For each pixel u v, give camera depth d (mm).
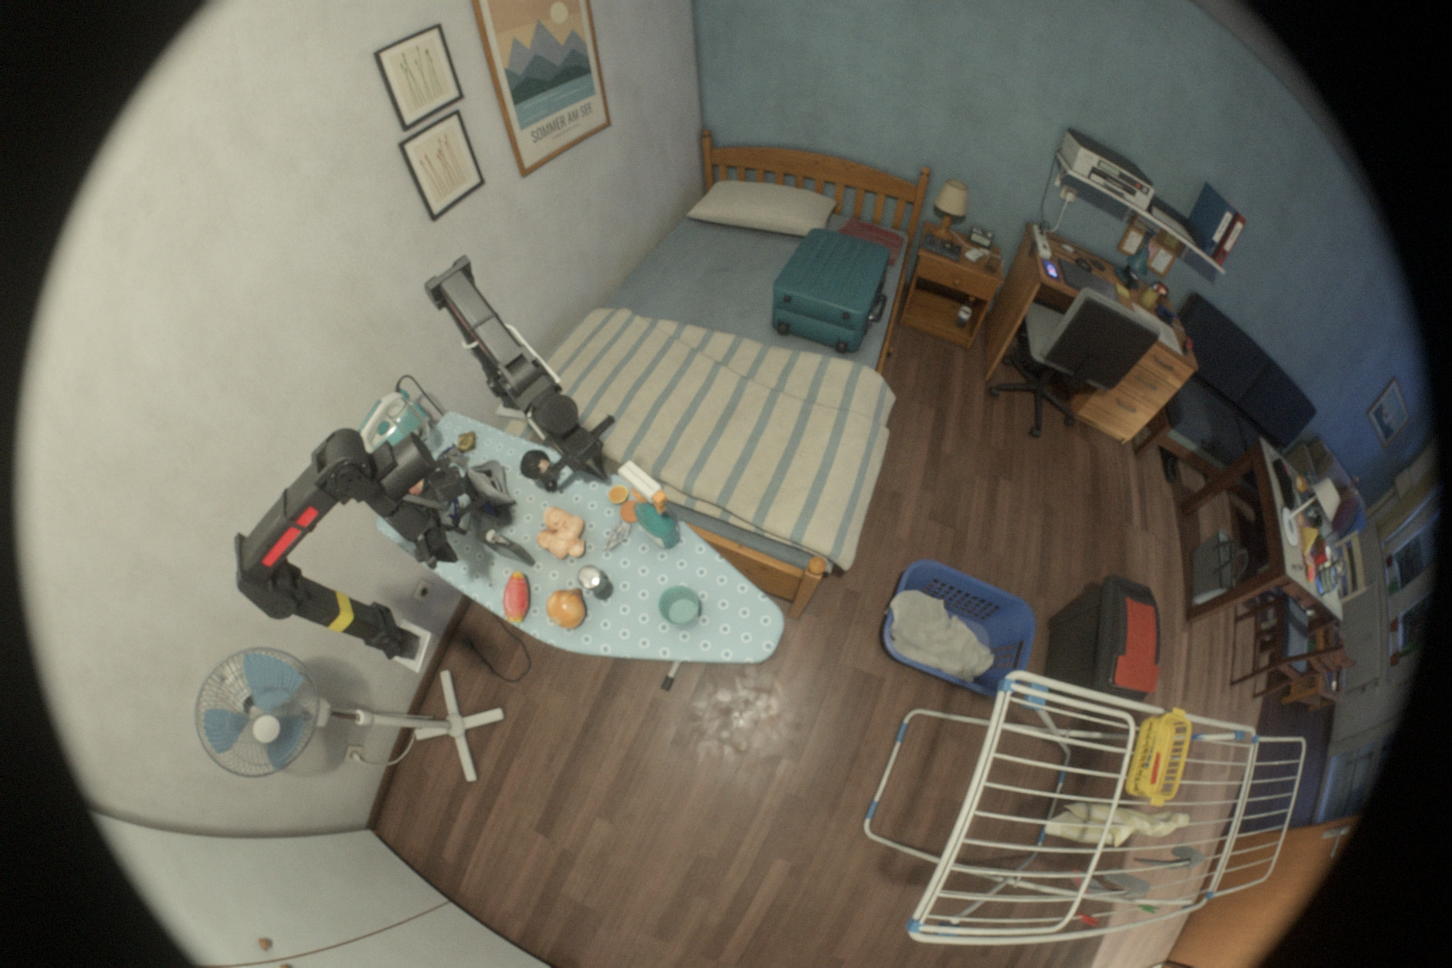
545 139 1140
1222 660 1244
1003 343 1884
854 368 1486
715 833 1257
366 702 1162
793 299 1508
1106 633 1067
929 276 1934
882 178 1858
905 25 1103
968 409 2024
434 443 979
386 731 1272
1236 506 1642
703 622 764
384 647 620
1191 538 1597
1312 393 949
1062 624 1413
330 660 991
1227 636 1296
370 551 1118
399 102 608
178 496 440
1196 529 1617
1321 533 718
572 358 1541
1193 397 1531
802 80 1562
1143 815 505
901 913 1038
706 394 1426
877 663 1516
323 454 400
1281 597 959
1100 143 1104
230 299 464
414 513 518
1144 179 956
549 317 1619
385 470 452
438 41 567
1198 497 1537
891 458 1911
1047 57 901
